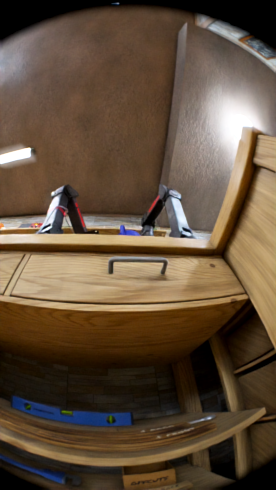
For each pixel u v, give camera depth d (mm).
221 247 358
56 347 344
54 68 611
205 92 755
